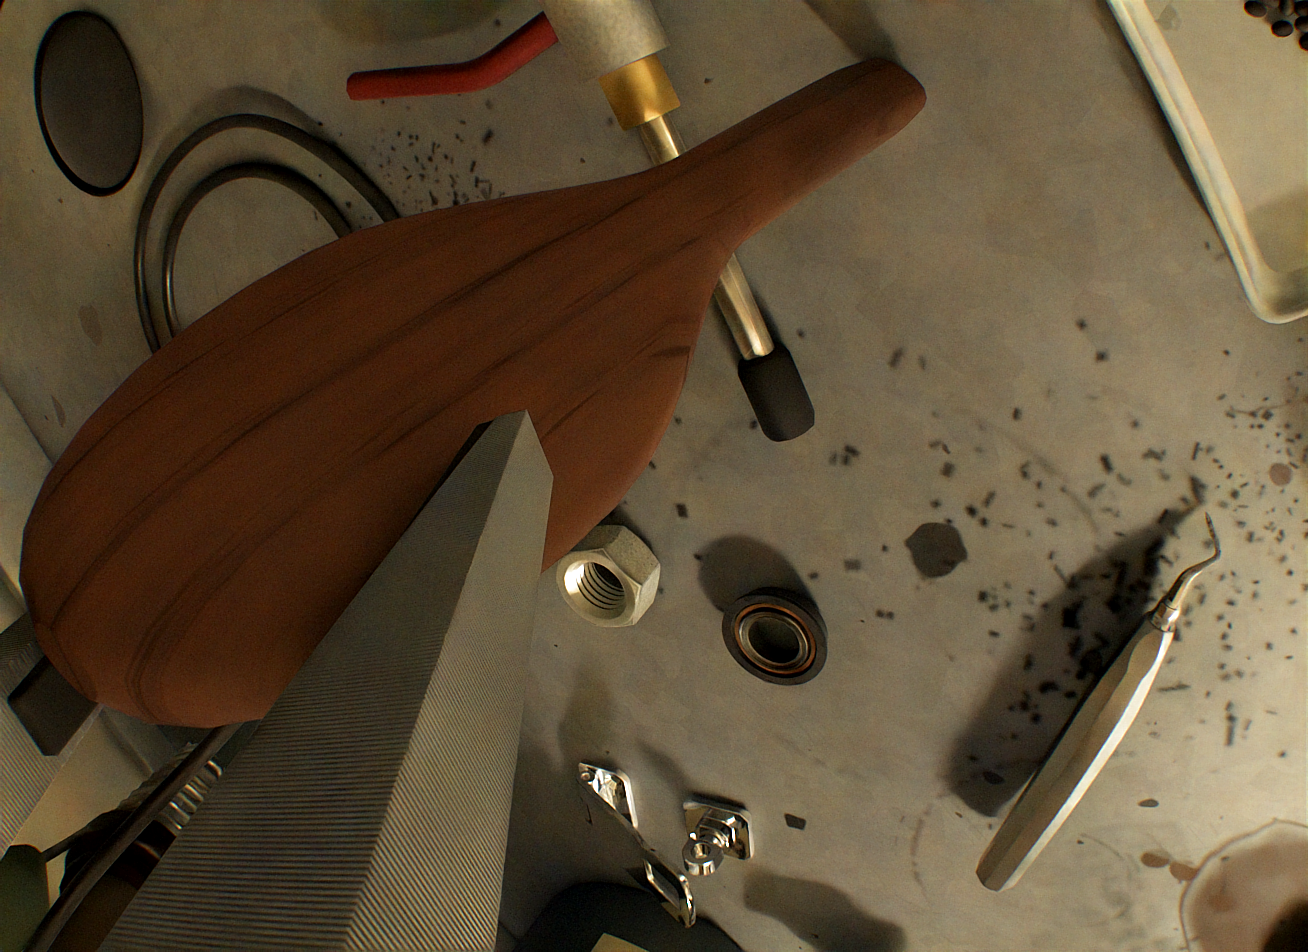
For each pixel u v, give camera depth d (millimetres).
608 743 404
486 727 58
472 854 50
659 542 340
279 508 80
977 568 289
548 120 282
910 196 246
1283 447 227
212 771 426
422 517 72
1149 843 304
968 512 279
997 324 251
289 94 320
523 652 68
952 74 225
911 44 226
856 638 321
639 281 119
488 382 98
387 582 64
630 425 106
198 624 71
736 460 310
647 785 406
